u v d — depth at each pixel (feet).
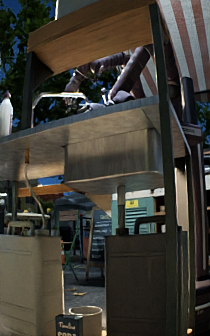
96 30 2.875
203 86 11.241
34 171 4.529
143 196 7.834
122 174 2.911
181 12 7.582
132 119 2.620
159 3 7.382
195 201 5.046
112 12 2.673
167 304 2.007
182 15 7.687
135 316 2.808
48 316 3.235
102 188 3.590
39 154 3.617
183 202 5.388
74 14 2.916
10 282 3.353
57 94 3.548
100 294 8.764
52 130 2.825
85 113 2.624
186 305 2.895
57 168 4.375
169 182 2.159
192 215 3.638
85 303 7.507
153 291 2.768
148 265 2.841
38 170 4.469
